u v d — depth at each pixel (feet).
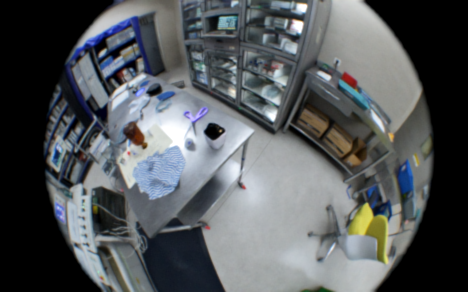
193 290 1.913
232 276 2.437
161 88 2.375
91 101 2.953
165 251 2.630
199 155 1.468
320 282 1.882
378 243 0.616
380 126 1.859
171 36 6.693
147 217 1.008
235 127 1.722
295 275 2.329
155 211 1.064
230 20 2.731
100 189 2.108
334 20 1.373
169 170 1.276
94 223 1.377
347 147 3.483
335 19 1.300
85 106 2.246
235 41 3.033
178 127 1.696
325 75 2.737
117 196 2.882
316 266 2.398
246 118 5.789
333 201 3.757
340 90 2.379
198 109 1.911
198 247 2.902
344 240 1.720
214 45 3.649
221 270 2.547
